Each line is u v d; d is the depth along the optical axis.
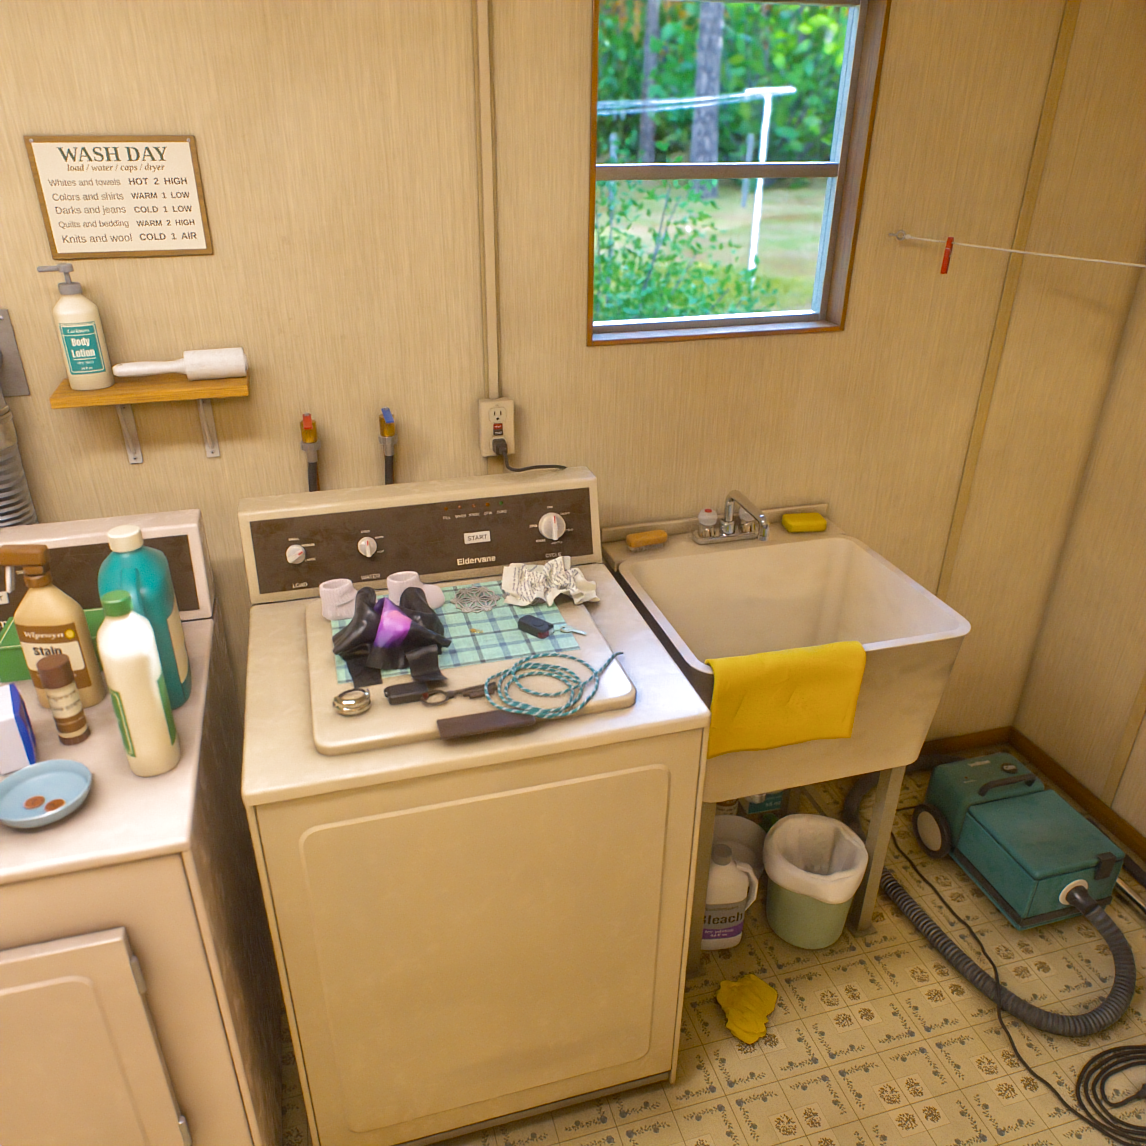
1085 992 2.029
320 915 1.360
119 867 1.147
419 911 1.411
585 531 1.834
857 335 2.059
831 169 1.934
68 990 1.176
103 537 1.576
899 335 2.089
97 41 1.452
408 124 1.625
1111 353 2.277
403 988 1.476
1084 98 1.955
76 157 1.506
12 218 1.526
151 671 1.199
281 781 1.250
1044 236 2.078
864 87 1.845
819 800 2.304
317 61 1.545
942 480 2.310
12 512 1.628
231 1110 1.396
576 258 1.811
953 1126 1.761
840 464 2.203
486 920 1.459
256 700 1.419
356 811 1.296
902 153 1.898
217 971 1.266
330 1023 1.468
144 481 1.774
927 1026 1.952
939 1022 1.961
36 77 1.451
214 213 1.603
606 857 1.470
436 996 1.506
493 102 1.641
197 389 1.601
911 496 2.305
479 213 1.719
